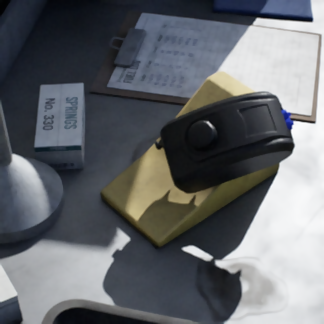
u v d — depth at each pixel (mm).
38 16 1190
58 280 793
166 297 777
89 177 913
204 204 839
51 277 796
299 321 752
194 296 778
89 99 1030
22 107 1017
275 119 787
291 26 1176
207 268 806
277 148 778
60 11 1209
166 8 1214
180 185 801
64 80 1064
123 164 931
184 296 778
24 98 1032
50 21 1186
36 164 868
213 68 1078
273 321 752
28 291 781
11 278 794
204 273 801
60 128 921
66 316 720
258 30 1157
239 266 807
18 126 987
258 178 892
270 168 899
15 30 1084
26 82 1061
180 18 1182
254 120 783
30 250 825
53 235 842
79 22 1182
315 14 1206
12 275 797
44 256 818
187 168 790
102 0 1227
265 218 862
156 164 883
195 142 777
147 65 1083
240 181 866
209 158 781
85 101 1027
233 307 766
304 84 1050
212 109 797
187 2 1229
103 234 843
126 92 1037
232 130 780
